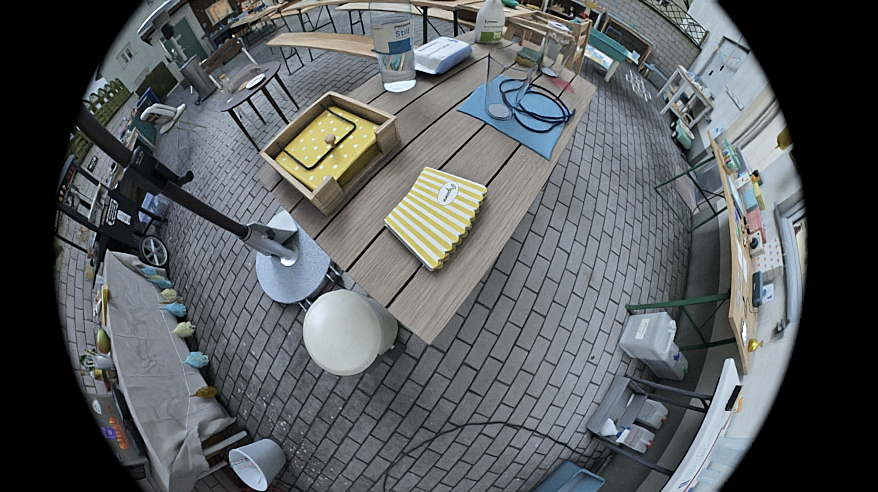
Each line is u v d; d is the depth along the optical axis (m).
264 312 1.020
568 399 0.870
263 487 0.481
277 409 0.856
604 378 0.885
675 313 0.950
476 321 1.013
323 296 0.666
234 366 0.912
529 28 0.637
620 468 0.566
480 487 0.728
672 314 0.953
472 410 0.883
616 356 0.917
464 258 0.323
